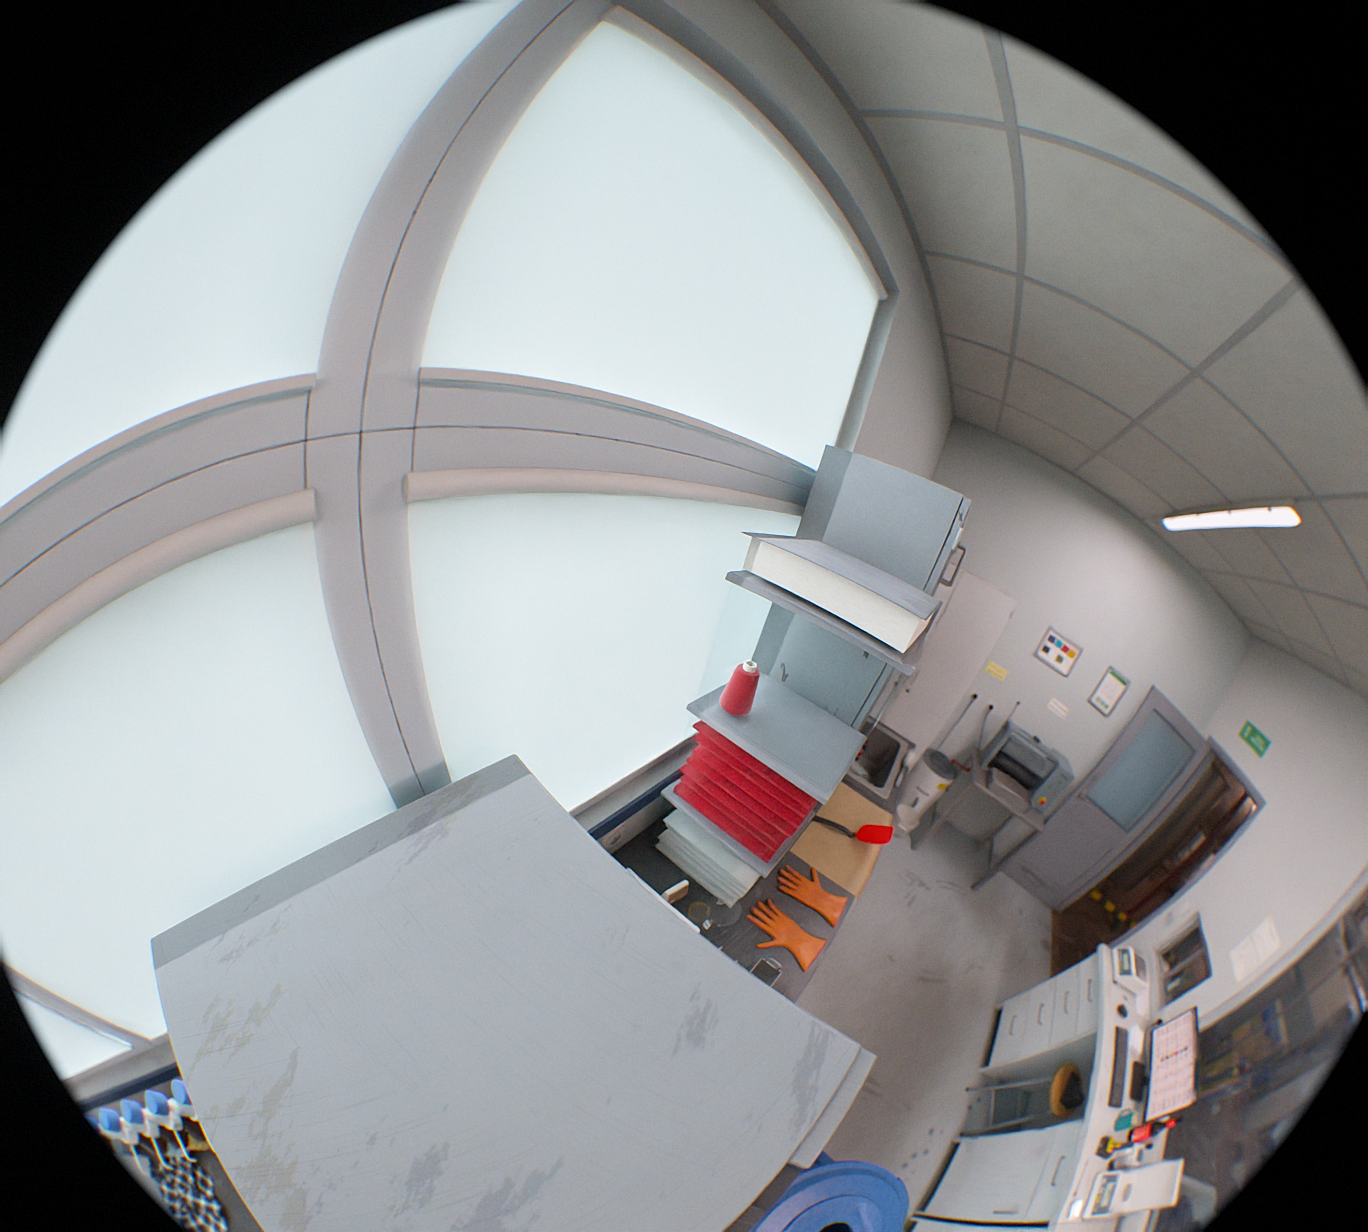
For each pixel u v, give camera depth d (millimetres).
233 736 192
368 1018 159
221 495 108
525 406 304
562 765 716
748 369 477
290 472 158
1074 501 1422
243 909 154
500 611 432
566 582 492
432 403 229
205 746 160
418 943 238
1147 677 1365
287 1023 105
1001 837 2466
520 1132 133
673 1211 93
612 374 339
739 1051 235
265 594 185
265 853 248
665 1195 107
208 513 103
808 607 559
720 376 451
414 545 298
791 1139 160
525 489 345
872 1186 327
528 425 322
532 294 205
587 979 268
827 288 436
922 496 607
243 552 149
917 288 561
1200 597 877
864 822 1392
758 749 715
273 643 210
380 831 310
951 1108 838
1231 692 741
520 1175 97
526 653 504
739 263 305
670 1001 268
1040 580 1796
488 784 412
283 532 176
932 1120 803
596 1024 235
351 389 158
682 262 265
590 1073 196
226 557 135
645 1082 199
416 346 176
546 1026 221
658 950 309
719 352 416
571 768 746
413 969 217
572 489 390
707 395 462
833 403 719
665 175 136
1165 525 794
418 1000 196
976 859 2447
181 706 127
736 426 550
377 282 98
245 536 137
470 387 246
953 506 575
